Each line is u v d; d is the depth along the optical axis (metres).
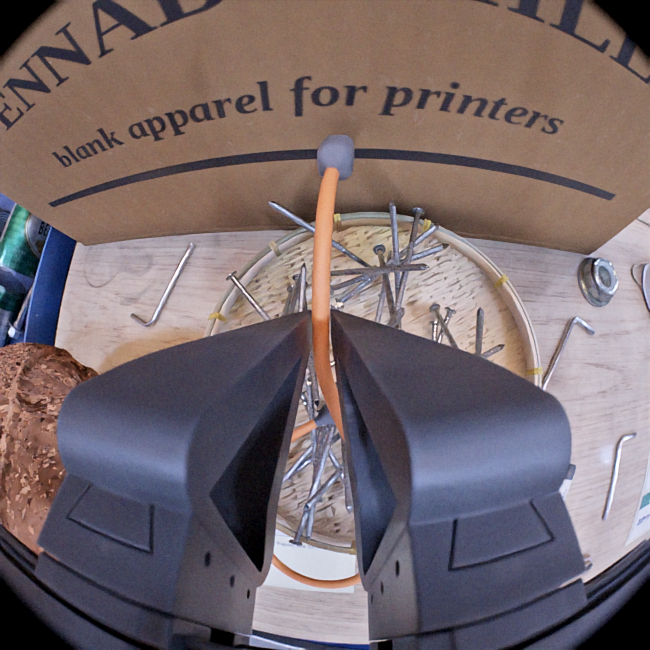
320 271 0.087
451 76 0.083
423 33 0.067
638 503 0.132
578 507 0.150
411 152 0.130
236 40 0.074
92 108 0.091
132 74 0.079
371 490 0.057
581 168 0.106
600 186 0.112
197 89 0.095
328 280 0.089
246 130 0.123
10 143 0.088
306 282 0.196
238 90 0.098
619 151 0.082
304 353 0.089
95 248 0.248
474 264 0.180
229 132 0.123
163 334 0.217
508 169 0.126
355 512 0.060
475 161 0.127
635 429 0.153
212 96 0.100
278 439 0.067
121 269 0.236
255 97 0.103
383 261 0.175
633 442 0.150
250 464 0.062
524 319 0.156
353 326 0.073
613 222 0.137
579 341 0.179
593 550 0.133
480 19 0.054
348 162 0.105
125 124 0.108
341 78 0.092
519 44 0.058
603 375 0.170
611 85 0.052
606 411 0.163
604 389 0.167
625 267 0.182
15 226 0.214
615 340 0.173
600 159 0.094
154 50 0.071
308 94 0.101
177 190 0.170
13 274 0.285
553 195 0.135
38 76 0.056
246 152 0.138
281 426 0.069
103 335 0.225
